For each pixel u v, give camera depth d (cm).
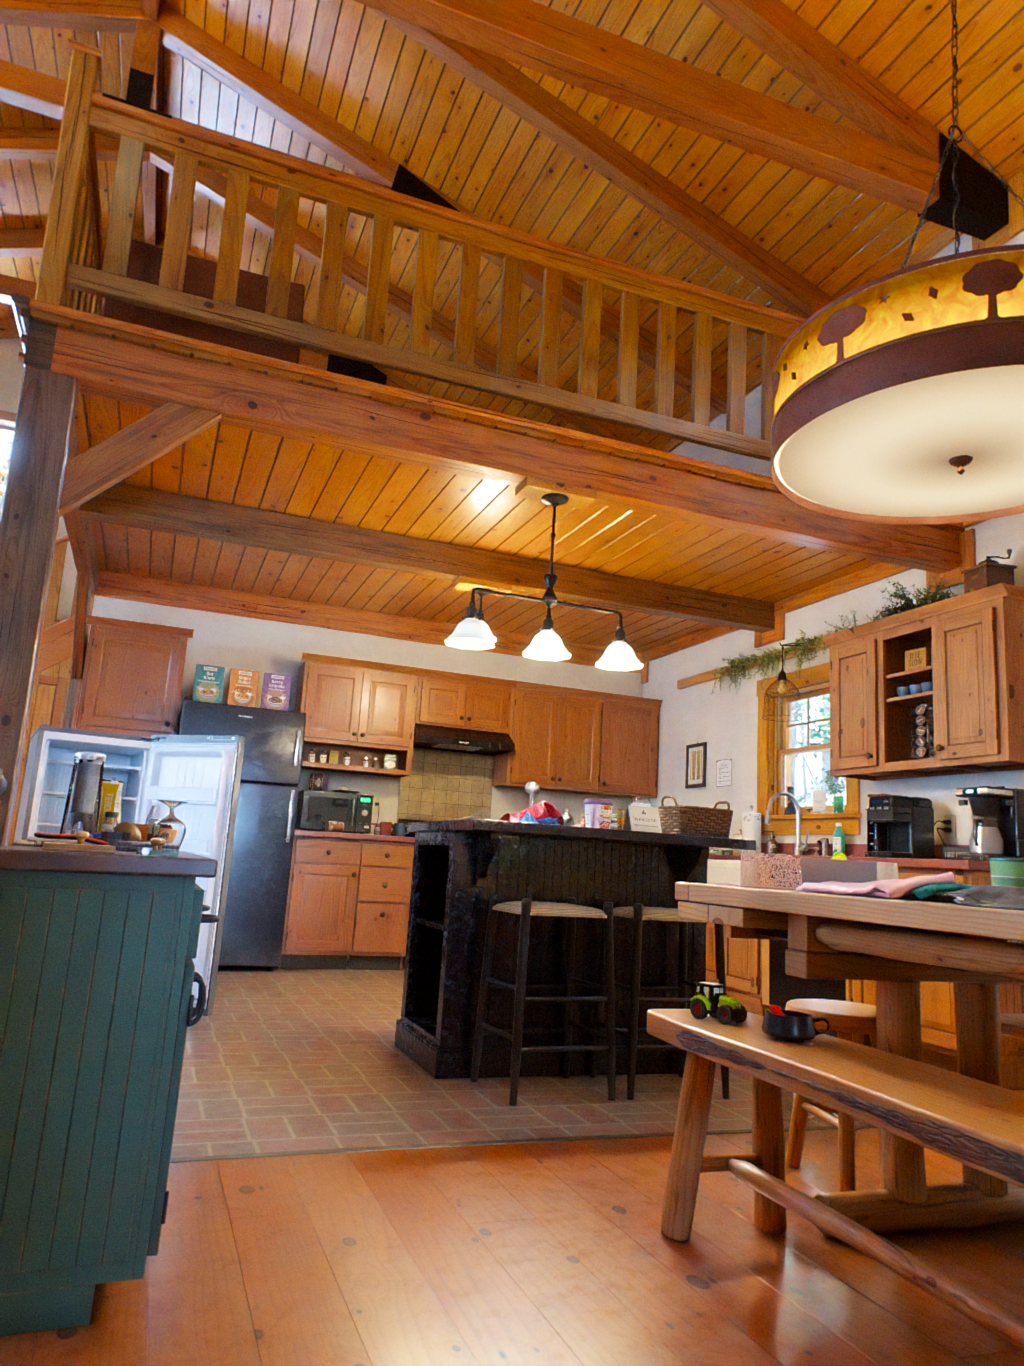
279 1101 300.7
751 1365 158.1
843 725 526.7
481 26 404.9
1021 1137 134.1
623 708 773.9
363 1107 299.0
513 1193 230.3
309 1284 176.8
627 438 836.4
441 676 721.8
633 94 434.5
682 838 361.8
